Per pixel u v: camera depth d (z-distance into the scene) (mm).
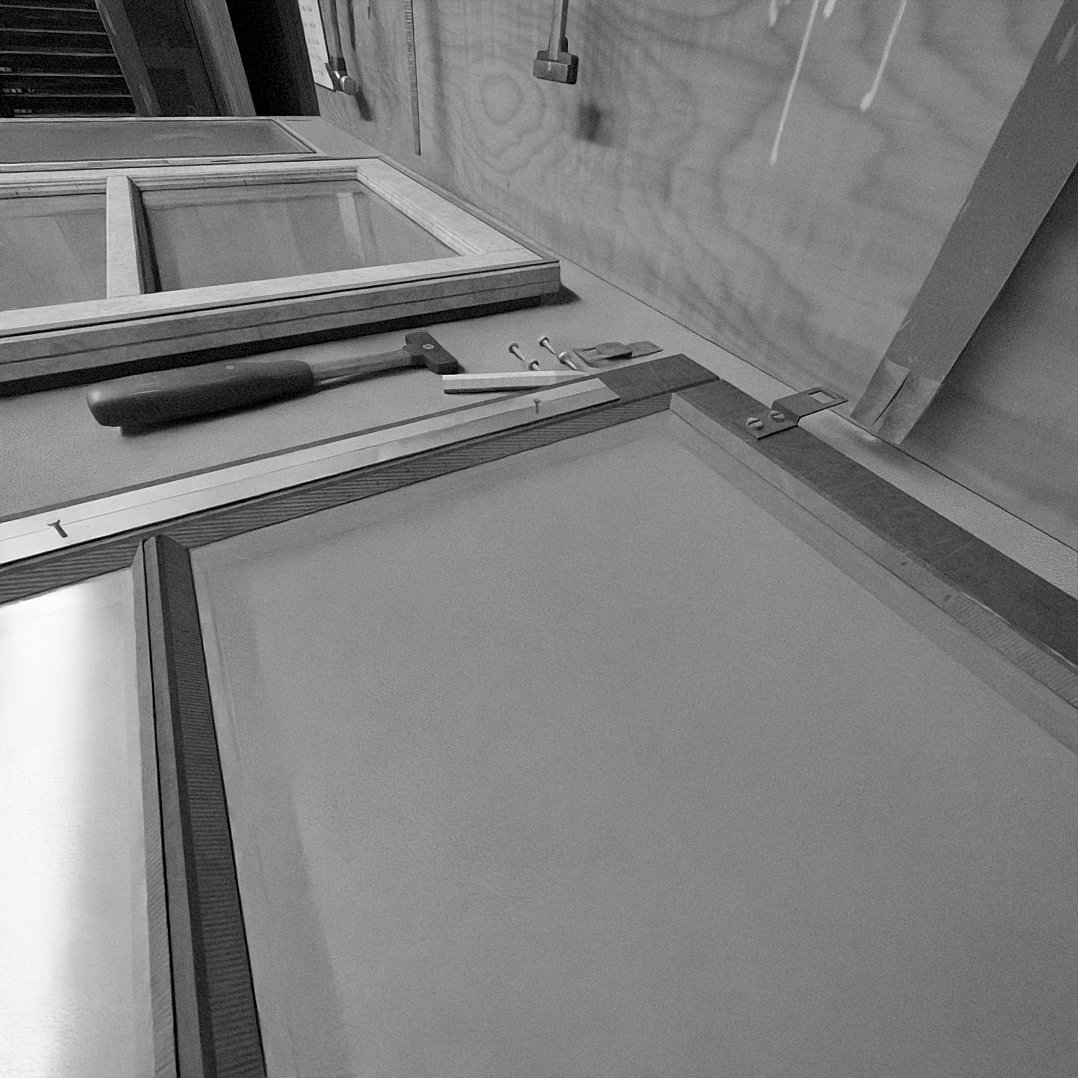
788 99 362
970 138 287
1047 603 239
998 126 276
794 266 397
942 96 291
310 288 432
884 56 308
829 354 395
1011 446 316
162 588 221
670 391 365
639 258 536
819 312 391
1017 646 225
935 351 302
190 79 1734
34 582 225
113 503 251
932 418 348
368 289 438
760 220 408
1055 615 234
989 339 308
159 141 1051
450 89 754
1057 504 306
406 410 381
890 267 341
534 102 600
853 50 320
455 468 301
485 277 480
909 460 367
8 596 222
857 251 355
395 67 889
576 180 581
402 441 301
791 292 405
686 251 481
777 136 376
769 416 338
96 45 1249
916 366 313
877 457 368
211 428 353
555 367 440
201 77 1872
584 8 492
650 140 475
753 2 361
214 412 367
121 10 1226
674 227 484
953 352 295
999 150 253
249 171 732
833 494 289
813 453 317
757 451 317
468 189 805
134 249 478
